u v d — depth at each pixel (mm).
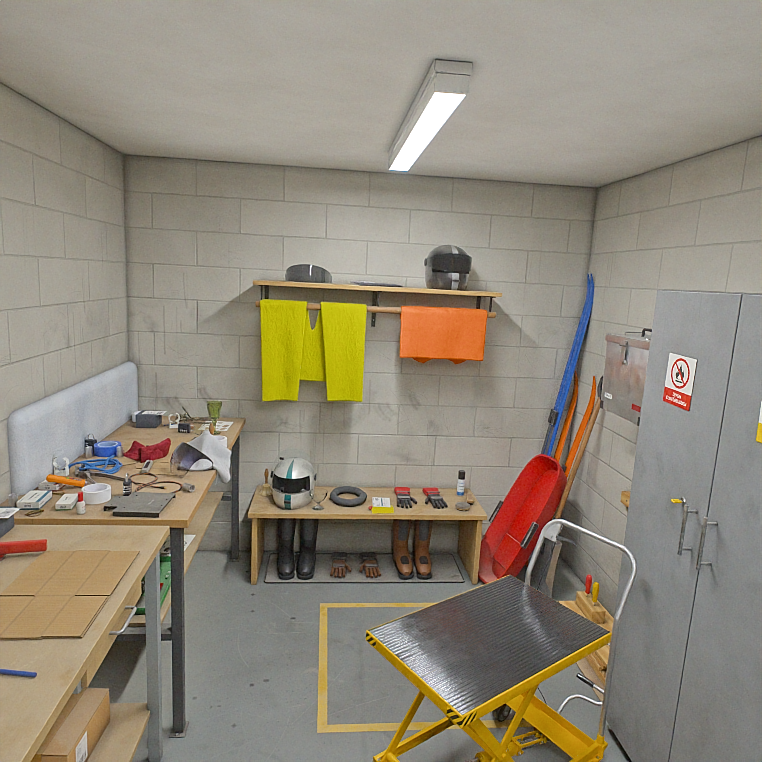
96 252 2927
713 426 1765
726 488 1700
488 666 1769
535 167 3031
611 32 1390
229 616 3030
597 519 3400
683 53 1491
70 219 2620
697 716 1793
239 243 3404
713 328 1781
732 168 2358
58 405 2464
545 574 3399
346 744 2242
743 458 1635
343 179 3395
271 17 1405
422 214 3473
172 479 2457
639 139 2361
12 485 2192
